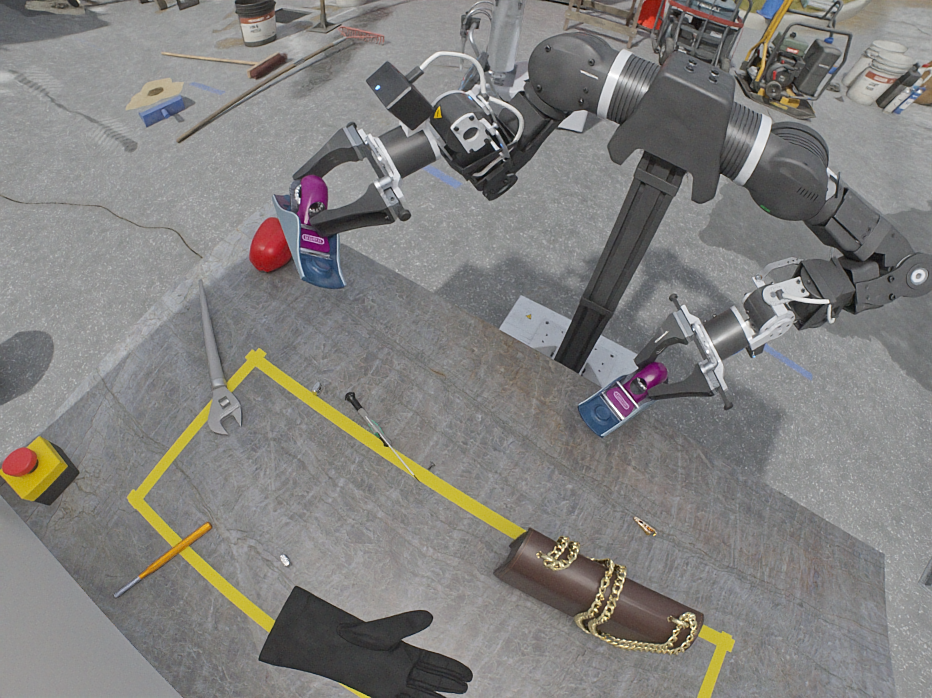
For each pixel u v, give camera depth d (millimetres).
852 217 470
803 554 611
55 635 399
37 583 446
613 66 500
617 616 447
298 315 772
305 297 792
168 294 773
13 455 511
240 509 598
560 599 478
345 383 715
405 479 647
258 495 612
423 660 513
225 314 761
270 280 805
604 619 445
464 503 636
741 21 2979
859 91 3643
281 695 472
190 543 555
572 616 511
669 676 516
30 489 513
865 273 485
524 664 524
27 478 520
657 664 525
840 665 527
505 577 514
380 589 564
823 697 506
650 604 444
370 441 671
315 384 692
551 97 562
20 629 379
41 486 525
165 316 748
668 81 460
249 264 821
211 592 530
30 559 475
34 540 515
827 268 509
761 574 594
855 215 469
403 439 677
